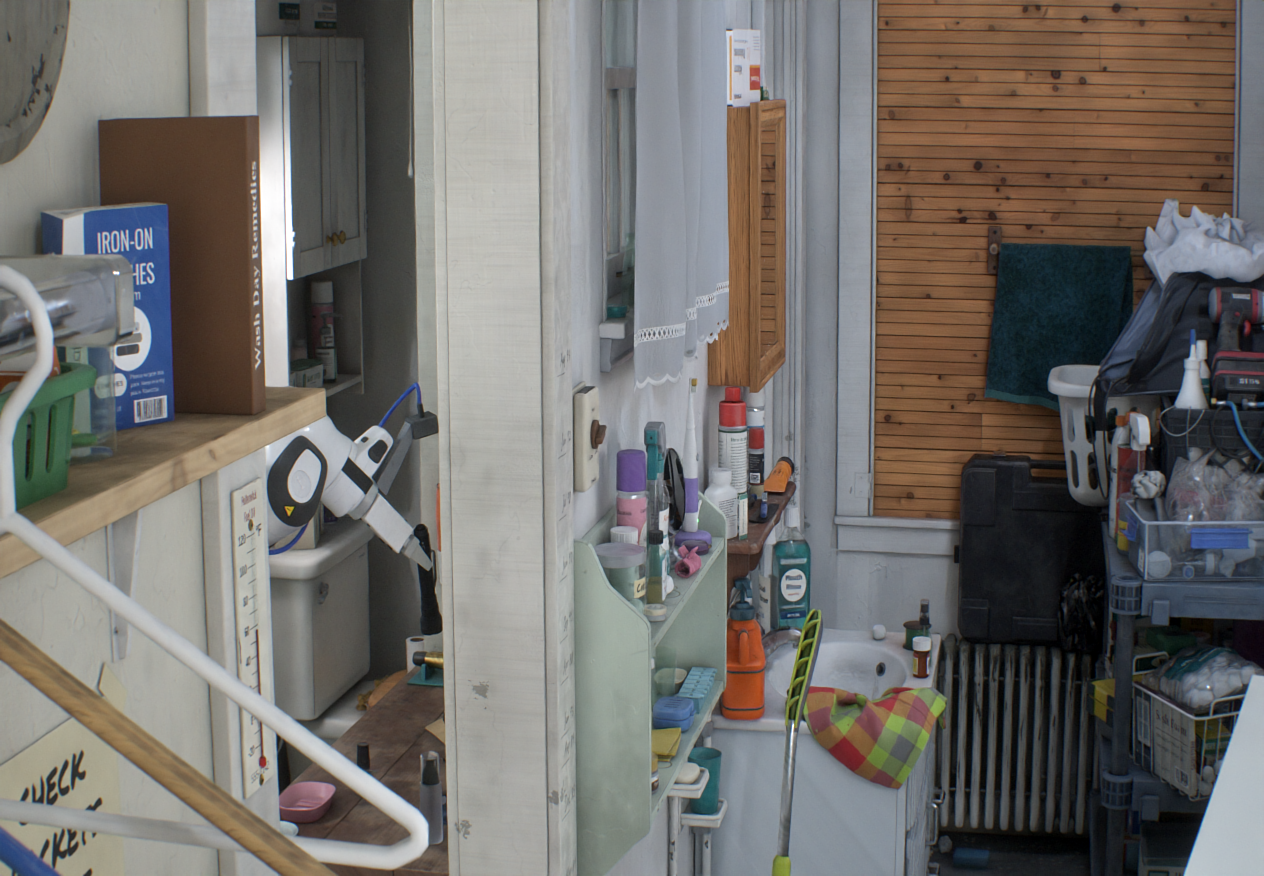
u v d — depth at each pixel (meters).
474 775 2.757
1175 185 5.190
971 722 5.522
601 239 2.995
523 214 2.630
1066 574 5.254
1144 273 5.229
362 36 5.574
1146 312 4.724
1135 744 4.347
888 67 5.330
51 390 1.067
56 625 1.341
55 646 1.339
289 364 5.016
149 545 1.488
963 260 5.353
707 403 3.967
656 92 2.982
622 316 3.056
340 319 5.549
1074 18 5.193
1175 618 4.969
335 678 5.314
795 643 4.148
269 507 2.667
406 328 5.661
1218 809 2.995
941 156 5.329
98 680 1.405
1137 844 4.606
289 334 5.450
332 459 2.749
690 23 3.192
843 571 5.550
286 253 4.975
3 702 1.267
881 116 5.353
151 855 1.496
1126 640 4.238
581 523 2.910
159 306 1.317
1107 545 4.556
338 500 2.766
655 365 3.026
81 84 1.356
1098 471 4.890
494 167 2.630
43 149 1.305
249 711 0.772
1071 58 5.211
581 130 2.849
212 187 1.339
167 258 1.318
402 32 5.544
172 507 1.528
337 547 5.265
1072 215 5.267
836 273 5.440
